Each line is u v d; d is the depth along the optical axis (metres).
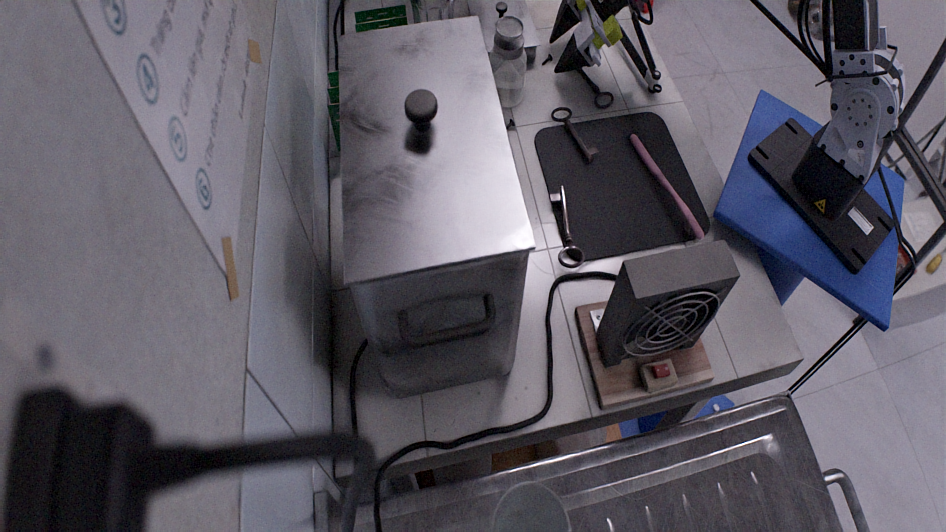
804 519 0.493
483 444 0.548
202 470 0.101
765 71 2.125
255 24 0.439
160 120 0.242
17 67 0.139
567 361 0.595
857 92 0.549
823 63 0.619
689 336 0.564
